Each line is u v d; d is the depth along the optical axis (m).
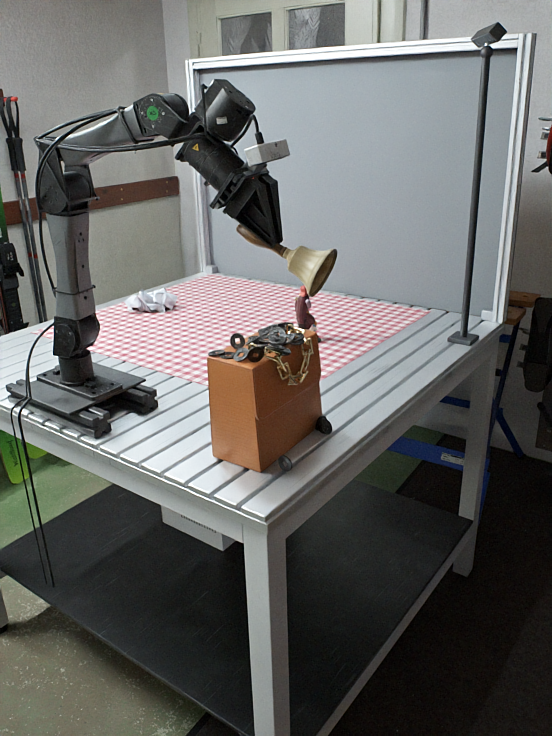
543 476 2.539
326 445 1.123
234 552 1.807
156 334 1.690
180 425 1.208
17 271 2.512
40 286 2.703
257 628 1.051
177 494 1.046
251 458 1.045
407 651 1.749
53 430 1.223
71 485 2.583
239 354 1.038
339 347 1.563
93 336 1.236
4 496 2.519
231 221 2.178
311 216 1.980
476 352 1.564
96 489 2.552
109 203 3.024
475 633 1.800
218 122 0.939
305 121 1.886
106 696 1.642
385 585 1.665
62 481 2.613
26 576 1.731
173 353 1.557
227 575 1.719
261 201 0.954
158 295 1.860
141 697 1.638
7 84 2.526
